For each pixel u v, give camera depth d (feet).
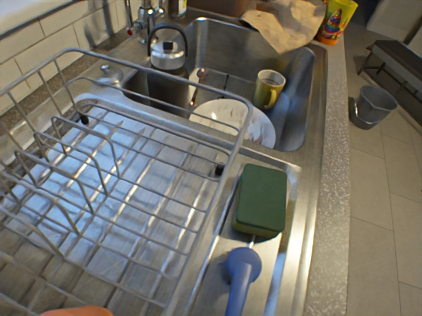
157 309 0.844
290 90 2.585
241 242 1.046
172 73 1.561
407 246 4.316
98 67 1.656
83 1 1.566
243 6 2.484
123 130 1.352
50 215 1.000
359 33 10.771
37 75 1.444
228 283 0.909
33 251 0.899
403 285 3.843
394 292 3.755
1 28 1.062
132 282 0.889
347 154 1.443
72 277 0.866
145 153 1.171
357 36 10.480
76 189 1.094
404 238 4.416
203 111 2.158
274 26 2.249
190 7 2.528
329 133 1.538
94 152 1.225
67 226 0.983
